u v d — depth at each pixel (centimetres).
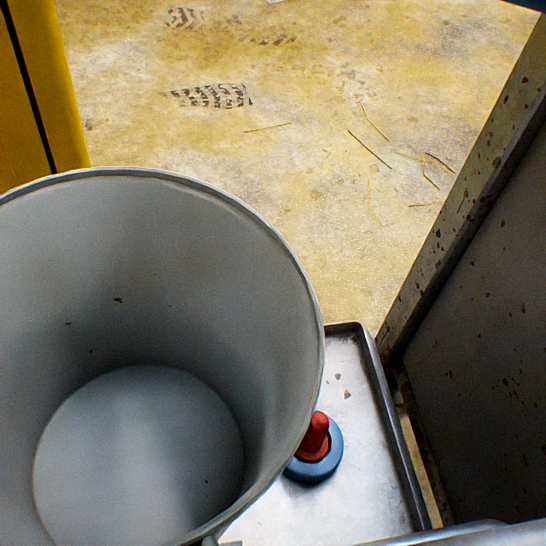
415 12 157.8
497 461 67.4
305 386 36.3
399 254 115.4
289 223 117.0
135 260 49.0
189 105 132.0
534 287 57.6
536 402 59.2
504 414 65.0
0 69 73.5
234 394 56.6
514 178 58.9
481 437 70.3
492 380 66.6
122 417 57.8
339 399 75.3
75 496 53.6
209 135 127.7
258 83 137.8
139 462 55.7
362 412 74.6
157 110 130.3
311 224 117.4
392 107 137.4
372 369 75.8
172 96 133.0
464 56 149.8
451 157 130.5
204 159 123.9
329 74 141.6
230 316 50.1
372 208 120.9
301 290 39.1
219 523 30.2
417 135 133.3
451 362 75.6
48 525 52.2
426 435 85.6
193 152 124.7
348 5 156.9
